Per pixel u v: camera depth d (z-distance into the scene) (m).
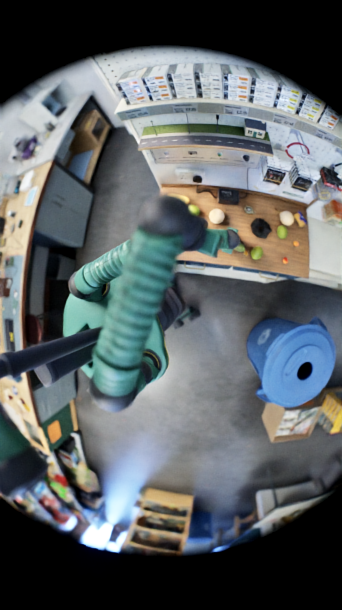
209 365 1.706
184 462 1.803
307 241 0.756
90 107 1.339
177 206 0.199
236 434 1.654
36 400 1.296
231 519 1.642
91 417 2.063
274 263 0.810
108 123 1.666
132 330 0.223
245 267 0.850
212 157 0.521
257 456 1.588
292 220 0.714
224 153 0.483
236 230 0.679
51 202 1.261
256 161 0.477
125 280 0.220
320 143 0.285
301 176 0.437
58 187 1.284
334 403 1.096
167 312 1.023
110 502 2.231
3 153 0.896
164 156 0.555
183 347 1.756
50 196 1.231
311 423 1.062
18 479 0.077
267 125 0.325
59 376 0.502
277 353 0.900
